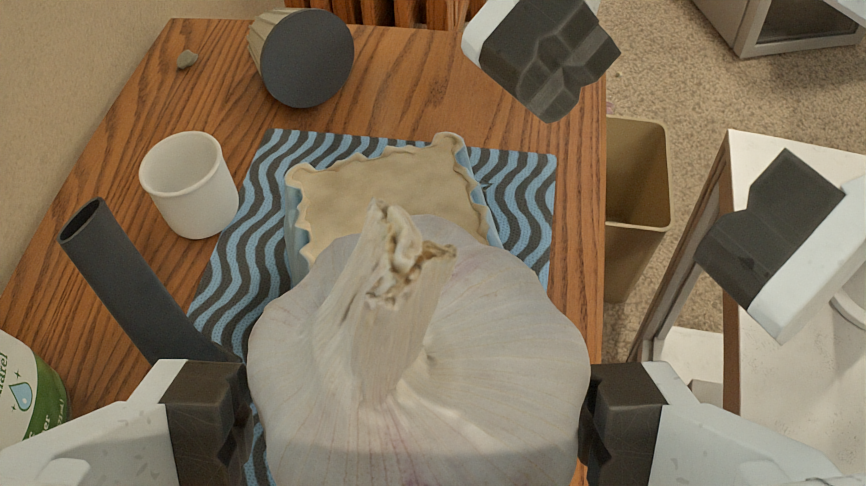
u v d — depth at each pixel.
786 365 0.584
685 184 1.520
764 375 0.579
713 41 1.842
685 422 0.090
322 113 0.535
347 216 0.381
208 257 0.453
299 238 0.382
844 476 0.062
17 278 0.445
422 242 0.067
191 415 0.092
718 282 0.077
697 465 0.088
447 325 0.089
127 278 0.278
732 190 0.712
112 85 0.580
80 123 0.540
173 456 0.093
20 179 0.472
